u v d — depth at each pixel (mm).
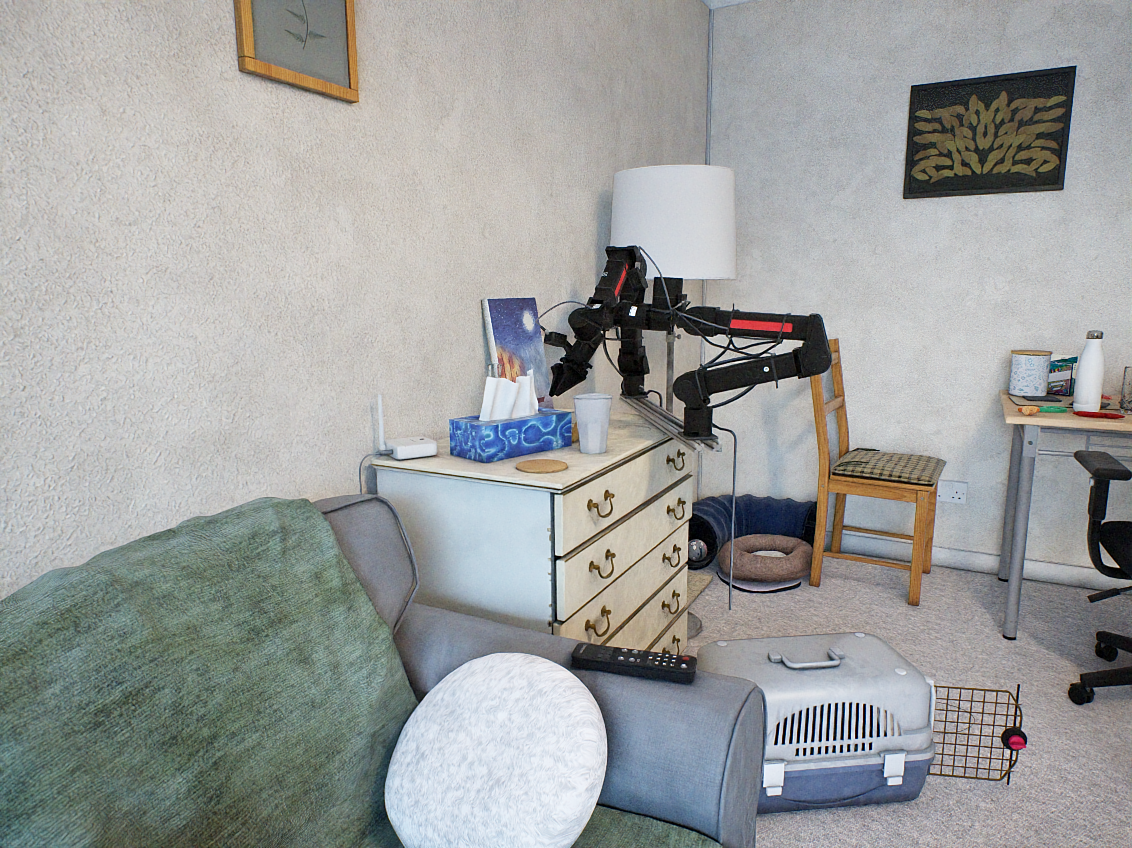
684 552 2018
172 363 1171
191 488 1217
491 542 1445
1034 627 2559
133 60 1081
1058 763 1833
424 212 1673
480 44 1806
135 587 856
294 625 974
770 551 3052
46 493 1023
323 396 1452
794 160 3160
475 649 1172
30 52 965
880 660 1733
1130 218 2663
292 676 941
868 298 3110
